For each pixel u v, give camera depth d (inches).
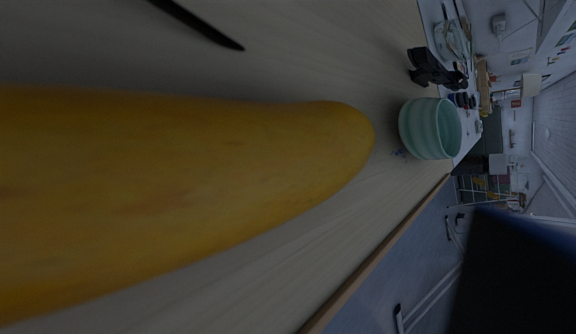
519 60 57.12
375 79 7.52
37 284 2.29
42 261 2.24
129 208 2.36
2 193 2.13
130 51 3.73
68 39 3.48
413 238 50.86
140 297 3.73
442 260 71.58
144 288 3.74
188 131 2.68
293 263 5.05
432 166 11.83
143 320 3.78
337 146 3.86
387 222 7.68
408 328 48.90
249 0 4.86
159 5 3.72
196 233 2.66
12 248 2.16
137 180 2.38
